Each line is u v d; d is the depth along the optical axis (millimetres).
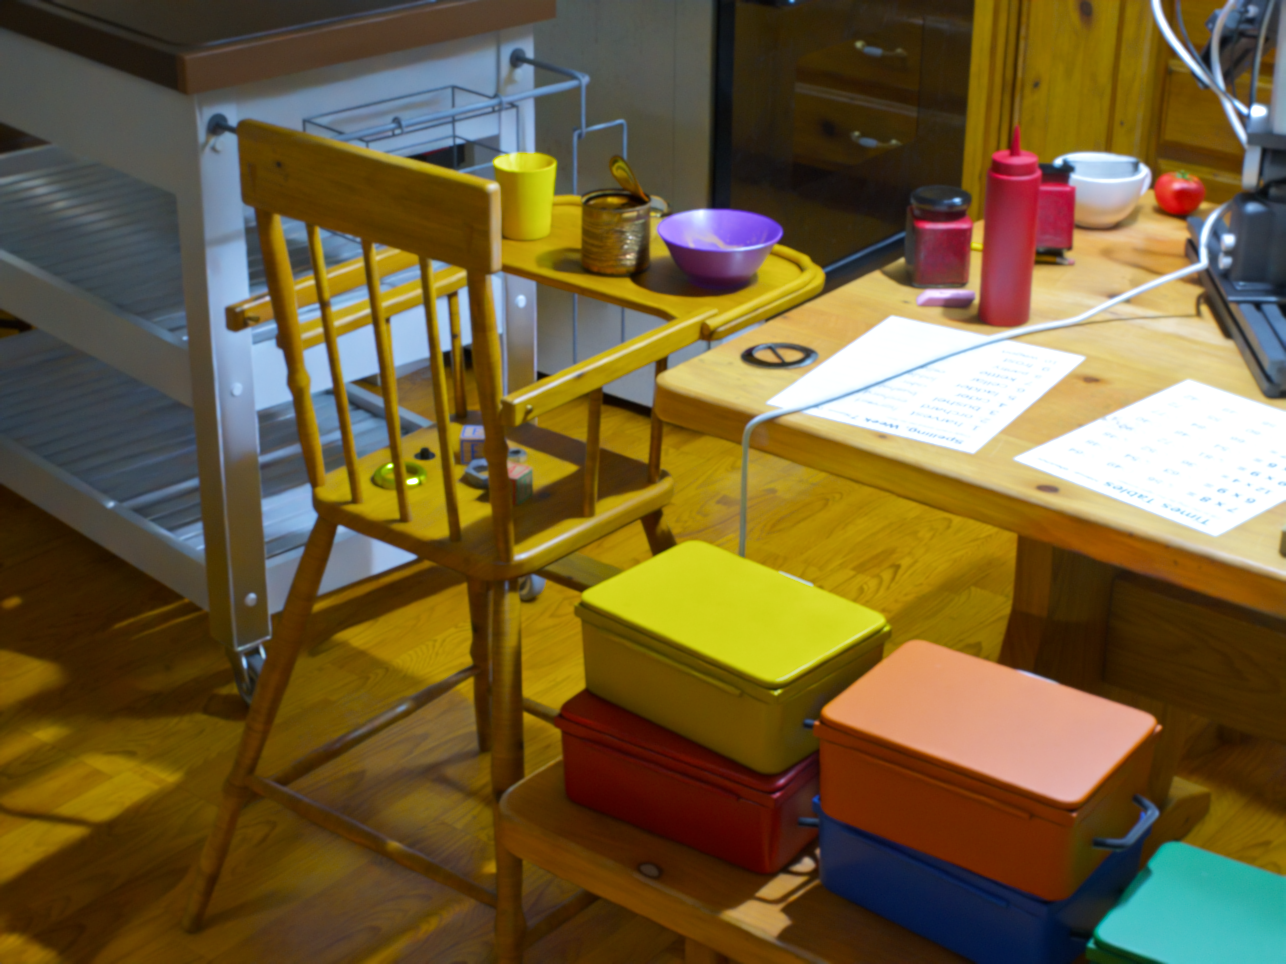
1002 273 2369
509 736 2352
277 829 2874
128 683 3199
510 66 3094
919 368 2288
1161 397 2226
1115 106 4496
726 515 3704
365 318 2466
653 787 2043
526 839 2086
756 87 3739
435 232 2158
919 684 1928
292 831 2870
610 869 2028
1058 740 1848
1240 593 1918
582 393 2244
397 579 3491
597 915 2716
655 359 2327
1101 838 1836
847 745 1874
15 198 3577
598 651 2069
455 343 2609
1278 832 2889
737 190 3776
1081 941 1898
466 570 2337
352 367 3076
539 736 3082
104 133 2954
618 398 4139
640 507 2457
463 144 4051
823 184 3980
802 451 2164
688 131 3770
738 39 3663
